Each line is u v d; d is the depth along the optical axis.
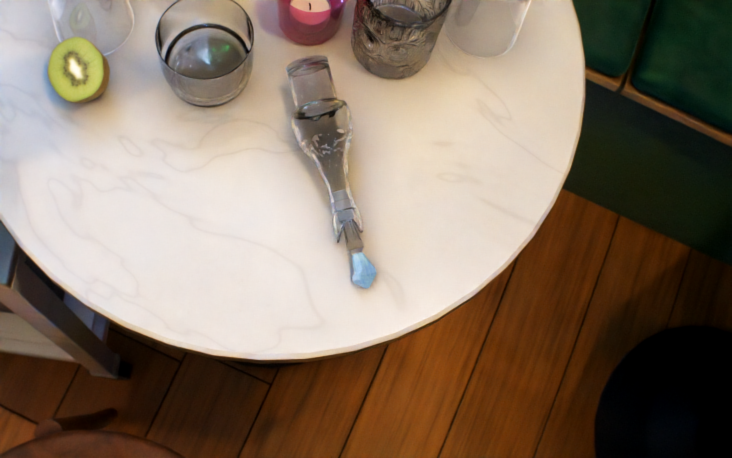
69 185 0.771
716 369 1.528
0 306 1.197
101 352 1.253
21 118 0.784
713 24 1.225
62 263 0.750
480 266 0.789
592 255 1.597
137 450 0.981
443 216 0.799
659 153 1.376
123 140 0.788
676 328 1.560
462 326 1.533
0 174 0.767
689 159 1.353
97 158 0.781
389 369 1.498
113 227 0.764
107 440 0.981
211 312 0.752
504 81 0.846
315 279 0.770
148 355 1.462
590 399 1.519
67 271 0.748
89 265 0.752
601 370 1.536
